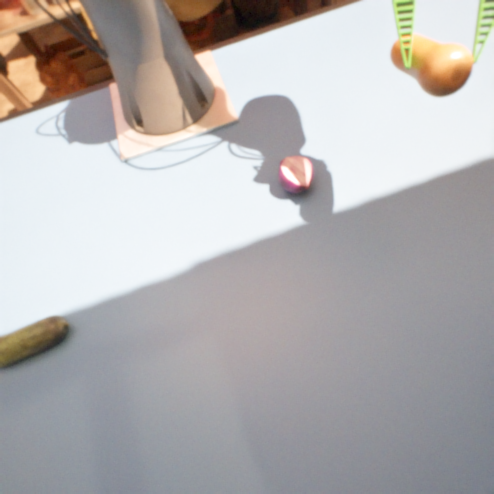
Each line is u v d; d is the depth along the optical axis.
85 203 0.787
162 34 0.686
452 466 0.476
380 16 0.947
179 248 0.697
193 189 0.761
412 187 0.686
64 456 0.551
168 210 0.745
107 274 0.693
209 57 0.951
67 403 0.588
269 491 0.492
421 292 0.590
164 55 0.718
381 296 0.597
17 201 0.821
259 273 0.648
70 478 0.535
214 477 0.509
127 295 0.666
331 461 0.498
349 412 0.523
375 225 0.660
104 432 0.559
